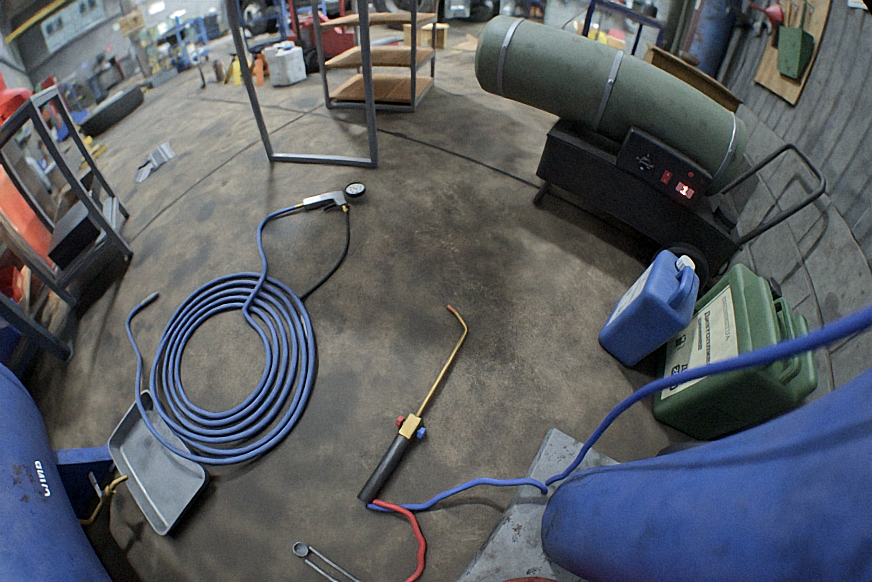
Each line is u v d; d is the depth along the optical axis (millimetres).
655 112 513
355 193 905
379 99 1337
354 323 717
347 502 501
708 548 106
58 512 174
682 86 454
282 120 1352
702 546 113
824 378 207
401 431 558
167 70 3051
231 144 1244
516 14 5290
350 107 1384
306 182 1021
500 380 643
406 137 1193
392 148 1141
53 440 435
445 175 1038
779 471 82
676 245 657
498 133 1244
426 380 644
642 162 580
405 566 432
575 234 895
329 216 917
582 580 362
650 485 235
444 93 1518
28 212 617
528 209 949
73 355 609
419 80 1488
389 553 446
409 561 438
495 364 664
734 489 118
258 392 606
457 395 626
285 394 606
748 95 660
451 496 512
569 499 386
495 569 397
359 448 562
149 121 1760
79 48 3133
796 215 394
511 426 587
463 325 697
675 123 495
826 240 259
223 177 1076
